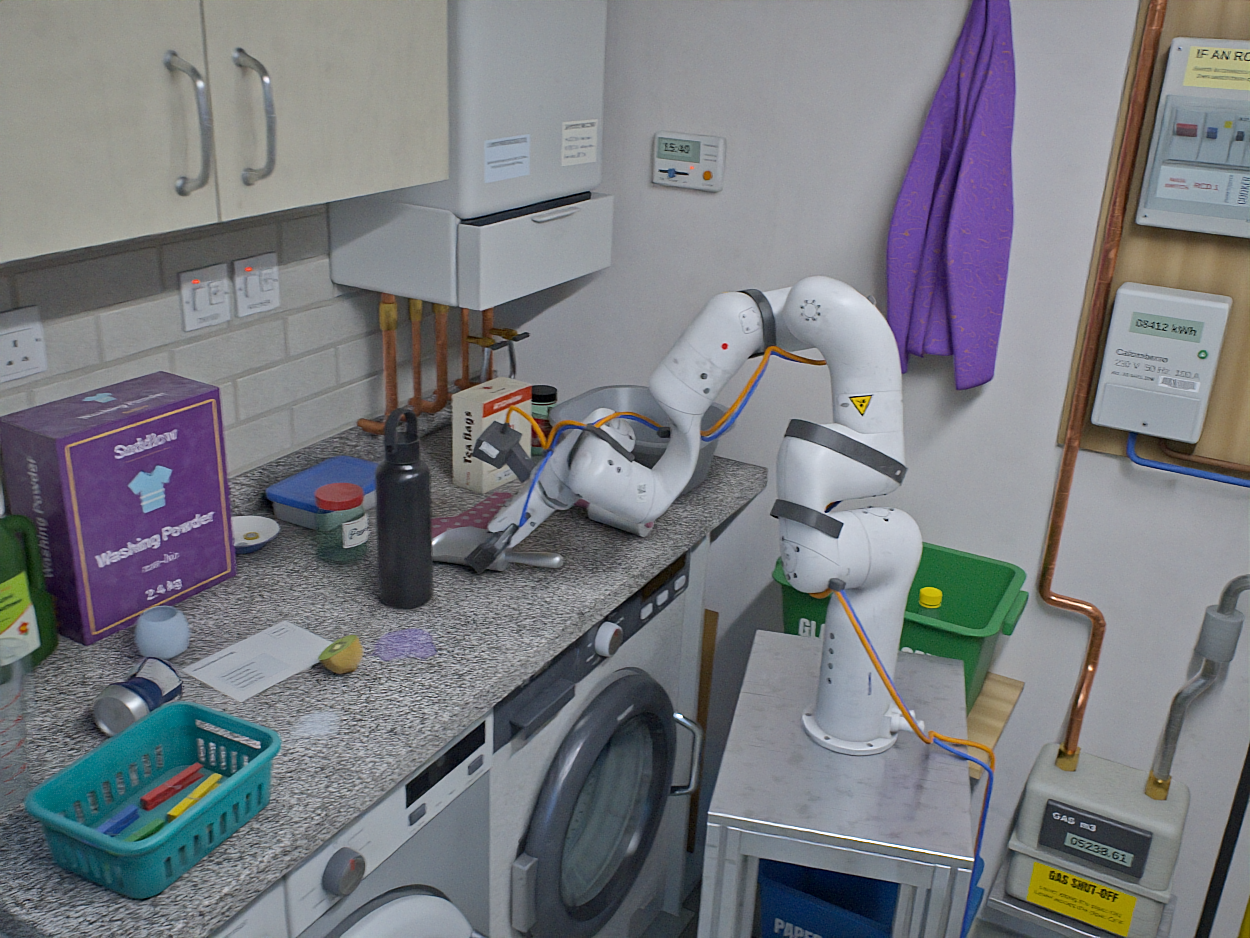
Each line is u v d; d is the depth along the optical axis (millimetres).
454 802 1565
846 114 1933
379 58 1514
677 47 2038
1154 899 1909
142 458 1542
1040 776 1972
